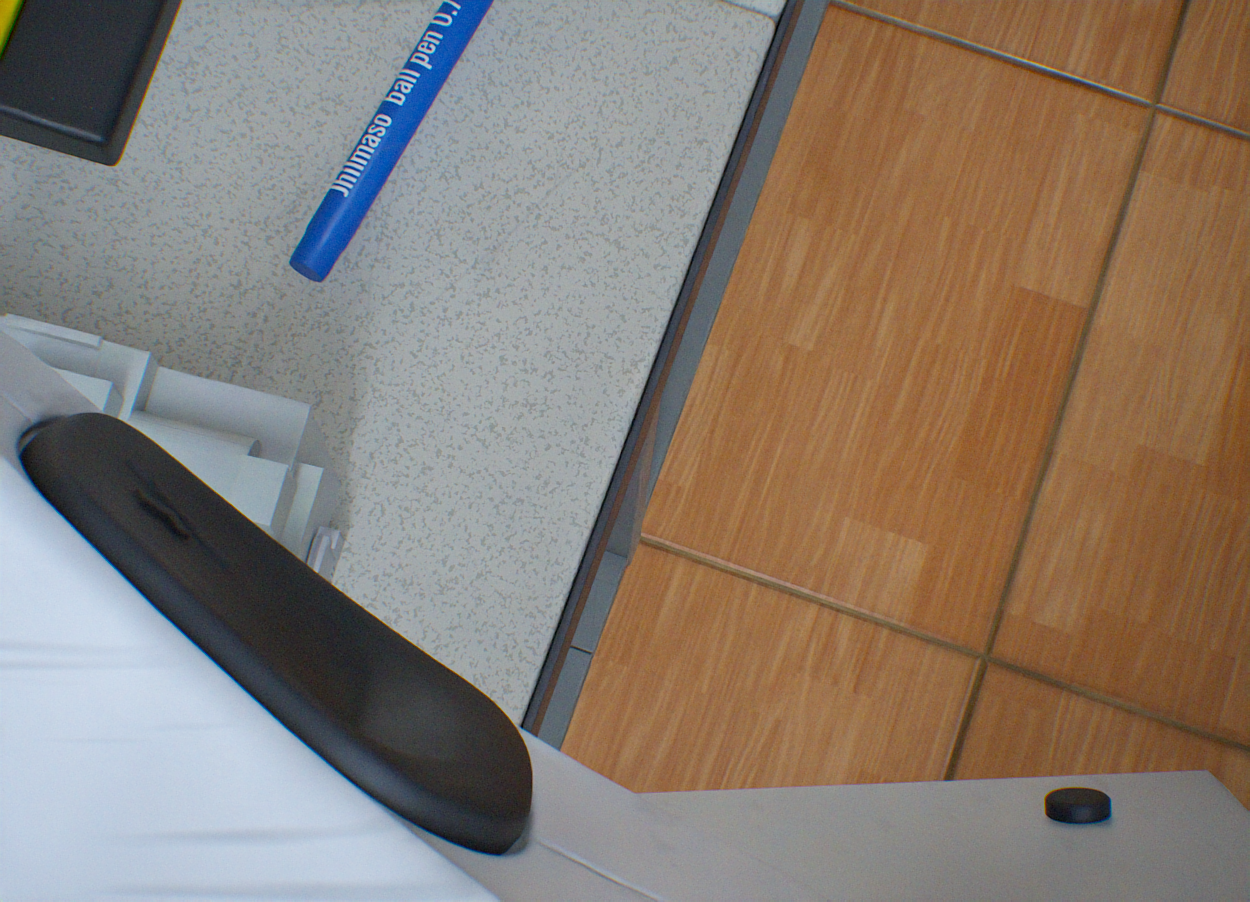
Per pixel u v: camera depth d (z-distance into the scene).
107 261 0.514
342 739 0.101
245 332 0.510
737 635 1.412
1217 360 1.475
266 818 0.097
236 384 0.506
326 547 0.476
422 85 0.519
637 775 1.385
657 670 1.404
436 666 0.122
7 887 0.099
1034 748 1.397
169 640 0.100
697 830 0.124
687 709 1.398
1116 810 0.212
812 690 1.403
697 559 1.426
